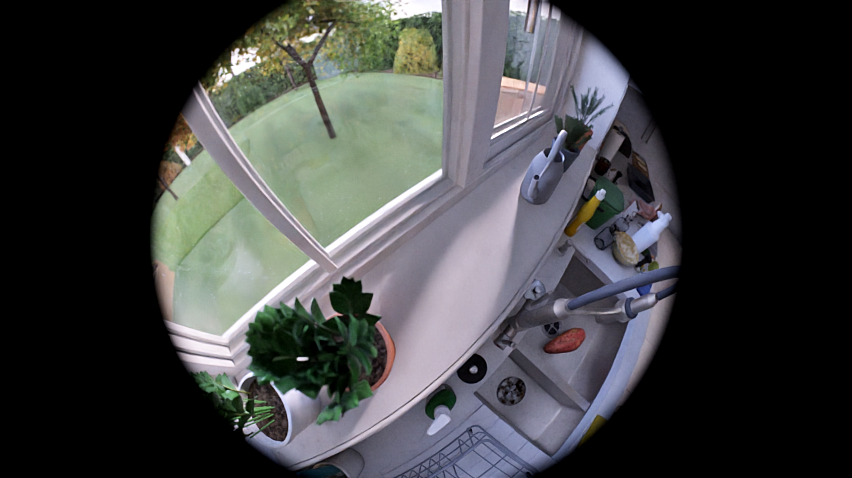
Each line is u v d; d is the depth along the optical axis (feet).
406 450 0.921
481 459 0.815
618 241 1.657
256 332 0.338
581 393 1.172
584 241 1.803
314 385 0.347
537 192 1.133
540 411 1.286
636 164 2.663
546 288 1.583
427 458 0.831
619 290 0.421
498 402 1.453
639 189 2.063
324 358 0.394
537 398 1.387
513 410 1.367
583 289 1.943
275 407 0.466
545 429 1.125
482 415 1.054
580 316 1.964
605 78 1.055
